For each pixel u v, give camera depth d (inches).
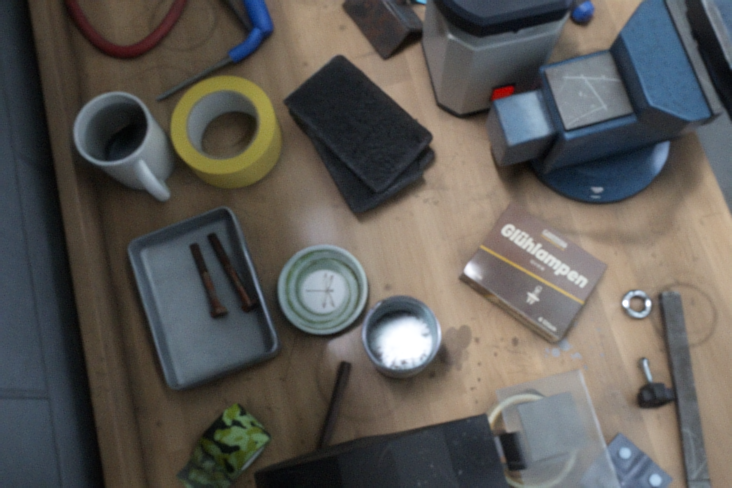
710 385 27.46
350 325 28.65
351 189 28.65
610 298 28.45
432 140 30.44
